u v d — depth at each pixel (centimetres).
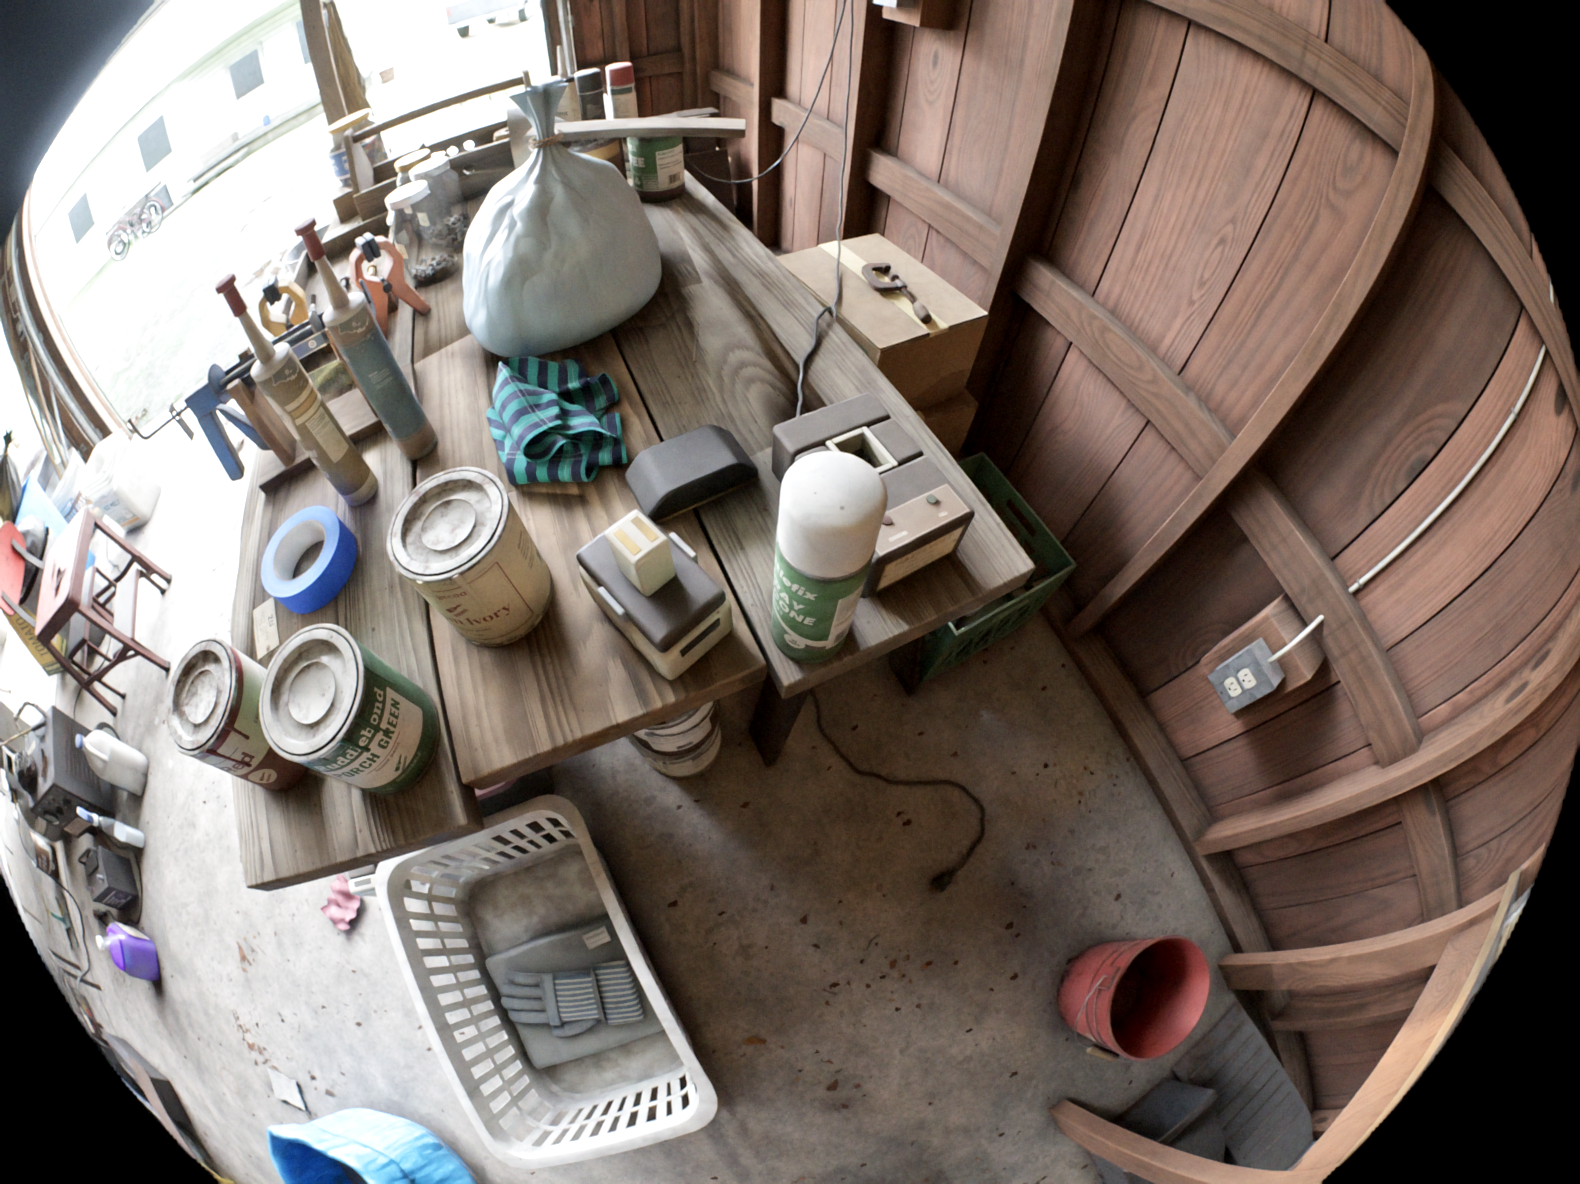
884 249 112.2
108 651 111.4
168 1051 43.8
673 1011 82.3
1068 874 99.8
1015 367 122.4
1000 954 91.9
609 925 92.8
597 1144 54.4
